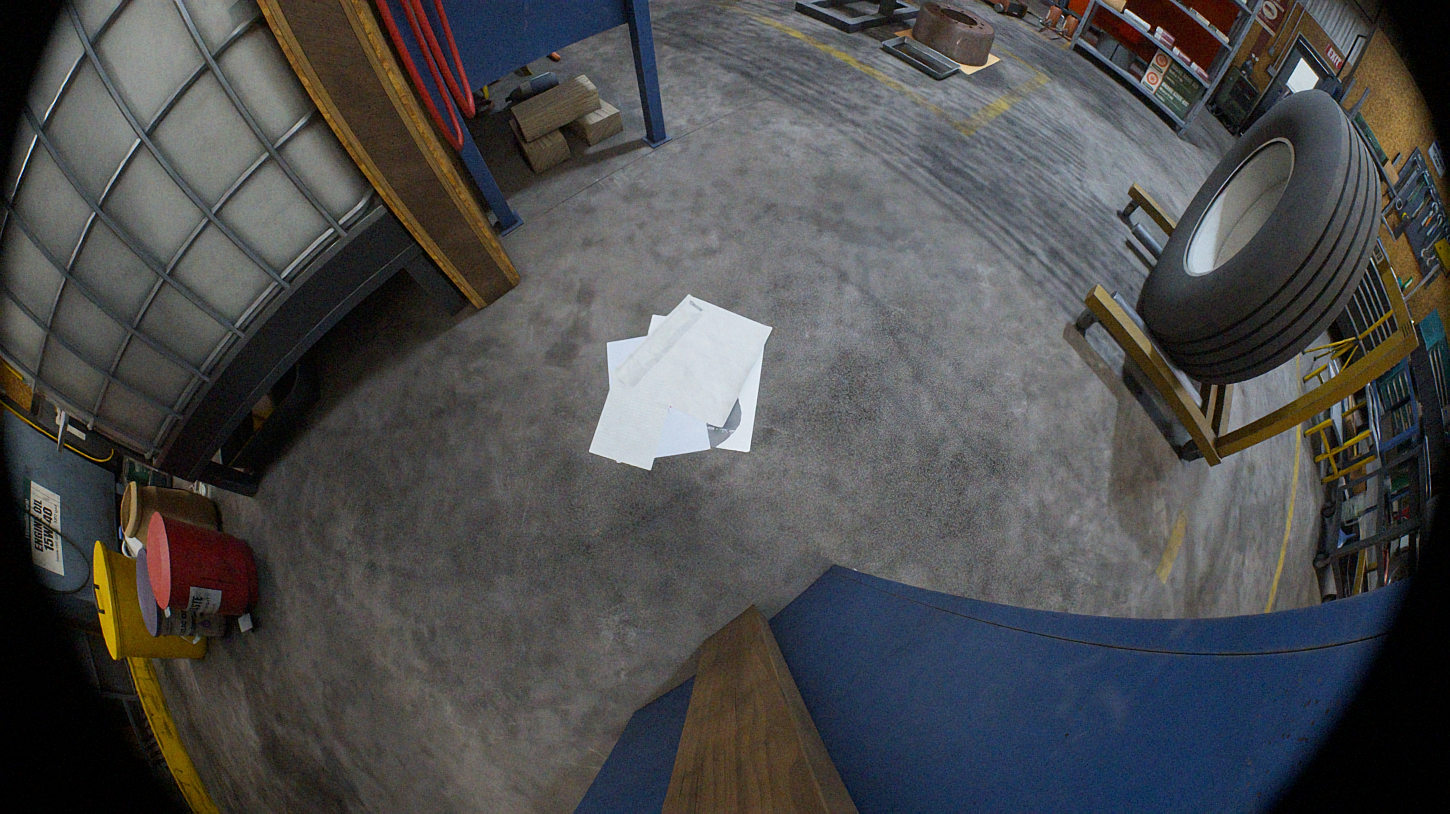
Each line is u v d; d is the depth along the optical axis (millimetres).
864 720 224
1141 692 70
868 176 1287
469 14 690
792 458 878
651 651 679
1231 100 2008
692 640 693
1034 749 93
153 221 240
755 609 679
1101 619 135
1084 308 1051
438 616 673
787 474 861
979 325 1026
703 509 827
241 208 418
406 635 634
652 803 235
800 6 1946
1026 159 1388
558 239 1169
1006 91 1664
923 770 132
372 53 441
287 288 580
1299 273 284
